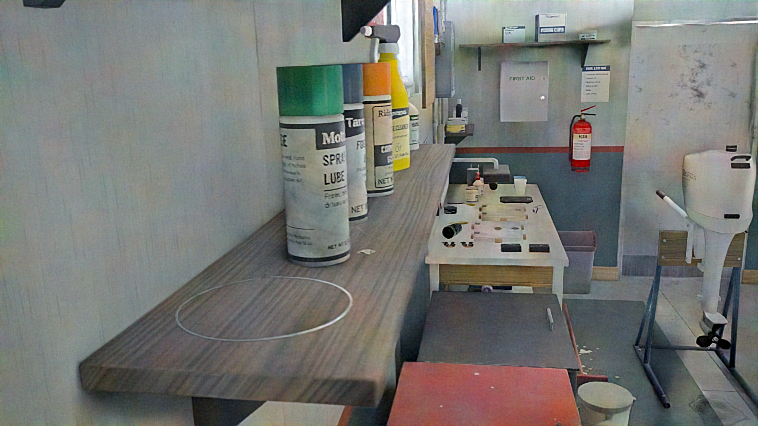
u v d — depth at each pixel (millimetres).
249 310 541
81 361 458
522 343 2322
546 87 4840
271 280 614
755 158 4856
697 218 3226
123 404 512
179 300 569
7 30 385
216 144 687
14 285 392
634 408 3353
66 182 440
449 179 5281
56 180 430
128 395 520
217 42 688
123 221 511
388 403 1973
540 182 5165
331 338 481
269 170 858
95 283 474
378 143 959
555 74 4950
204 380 438
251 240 757
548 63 4797
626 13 4765
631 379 3652
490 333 2415
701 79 4859
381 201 945
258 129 815
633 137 5041
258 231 797
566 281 4961
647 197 5131
